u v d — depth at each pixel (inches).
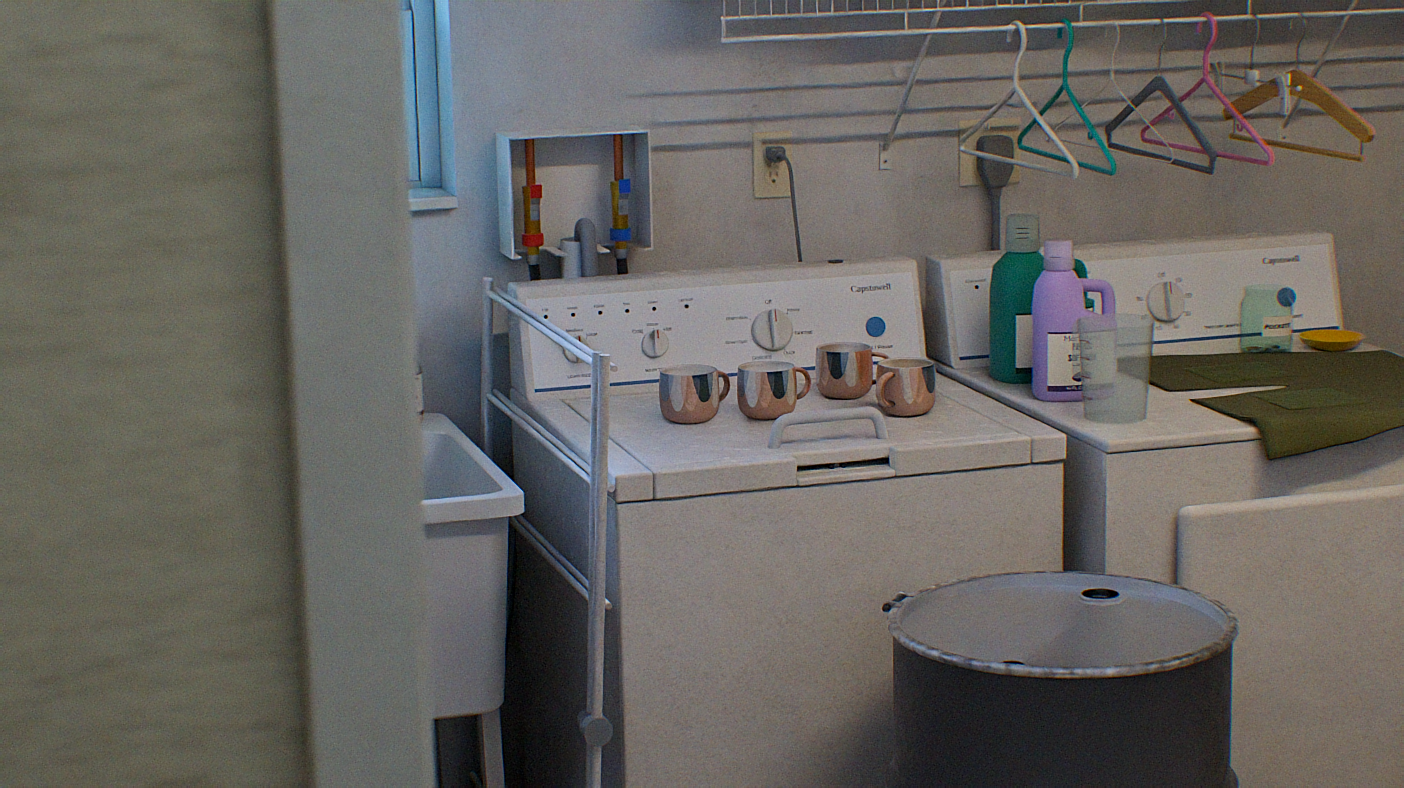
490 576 151.06
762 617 148.91
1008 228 182.46
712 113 174.63
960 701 134.57
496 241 171.93
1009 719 133.16
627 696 147.39
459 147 170.05
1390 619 156.31
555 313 165.50
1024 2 179.69
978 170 180.15
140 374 48.22
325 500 49.11
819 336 170.20
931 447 149.89
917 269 181.03
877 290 171.60
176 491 48.81
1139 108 183.69
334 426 48.90
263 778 50.33
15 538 48.10
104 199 47.44
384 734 50.30
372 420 49.09
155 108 47.41
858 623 150.74
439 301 171.56
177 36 47.29
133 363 48.14
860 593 150.43
